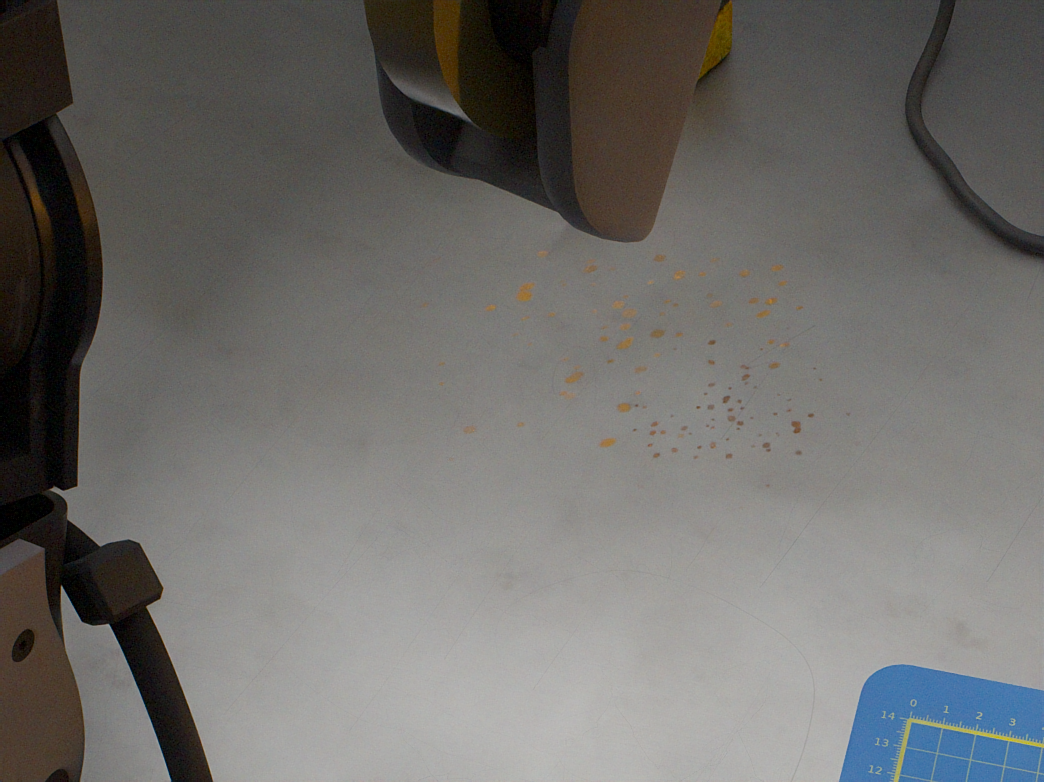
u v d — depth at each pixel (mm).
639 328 674
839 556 621
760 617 605
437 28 388
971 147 739
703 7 426
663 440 645
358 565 607
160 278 674
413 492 625
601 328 673
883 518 631
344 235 691
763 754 576
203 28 753
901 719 582
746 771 572
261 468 627
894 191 722
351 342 662
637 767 571
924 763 573
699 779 569
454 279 682
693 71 433
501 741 573
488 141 440
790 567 617
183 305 667
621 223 435
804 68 760
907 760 573
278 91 734
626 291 684
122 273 674
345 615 596
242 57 744
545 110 407
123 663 581
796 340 675
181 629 589
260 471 627
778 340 674
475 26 397
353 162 714
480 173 443
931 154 727
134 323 661
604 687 586
